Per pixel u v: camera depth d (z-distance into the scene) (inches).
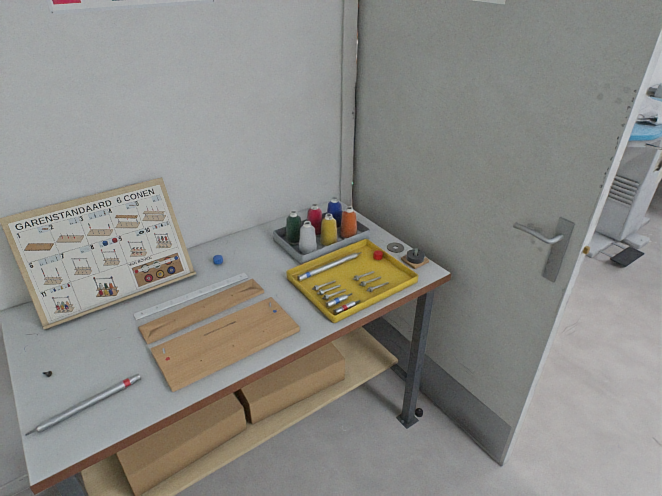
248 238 68.20
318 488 69.39
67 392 45.23
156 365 48.09
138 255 57.19
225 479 70.49
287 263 63.06
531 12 45.61
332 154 74.78
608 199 121.13
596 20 41.15
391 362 76.43
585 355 91.53
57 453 39.92
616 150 43.31
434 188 64.43
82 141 52.47
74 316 53.26
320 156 73.53
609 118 42.90
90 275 54.52
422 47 58.13
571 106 45.39
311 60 64.78
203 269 61.87
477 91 53.63
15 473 67.34
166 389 45.57
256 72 60.85
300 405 69.40
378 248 64.40
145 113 55.07
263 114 64.25
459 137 57.95
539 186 51.06
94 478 60.00
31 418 42.79
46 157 51.10
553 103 46.76
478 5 50.02
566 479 70.66
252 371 47.48
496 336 63.89
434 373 78.61
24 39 45.32
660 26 37.50
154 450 58.15
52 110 49.40
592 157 45.33
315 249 64.12
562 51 44.40
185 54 54.67
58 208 52.80
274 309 54.27
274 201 72.27
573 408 81.27
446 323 71.79
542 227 52.42
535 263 54.76
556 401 82.48
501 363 64.79
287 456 73.62
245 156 65.62
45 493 68.63
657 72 130.35
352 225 66.34
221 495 68.48
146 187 57.60
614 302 104.77
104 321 53.52
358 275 60.64
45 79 47.79
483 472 71.54
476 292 64.30
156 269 58.30
